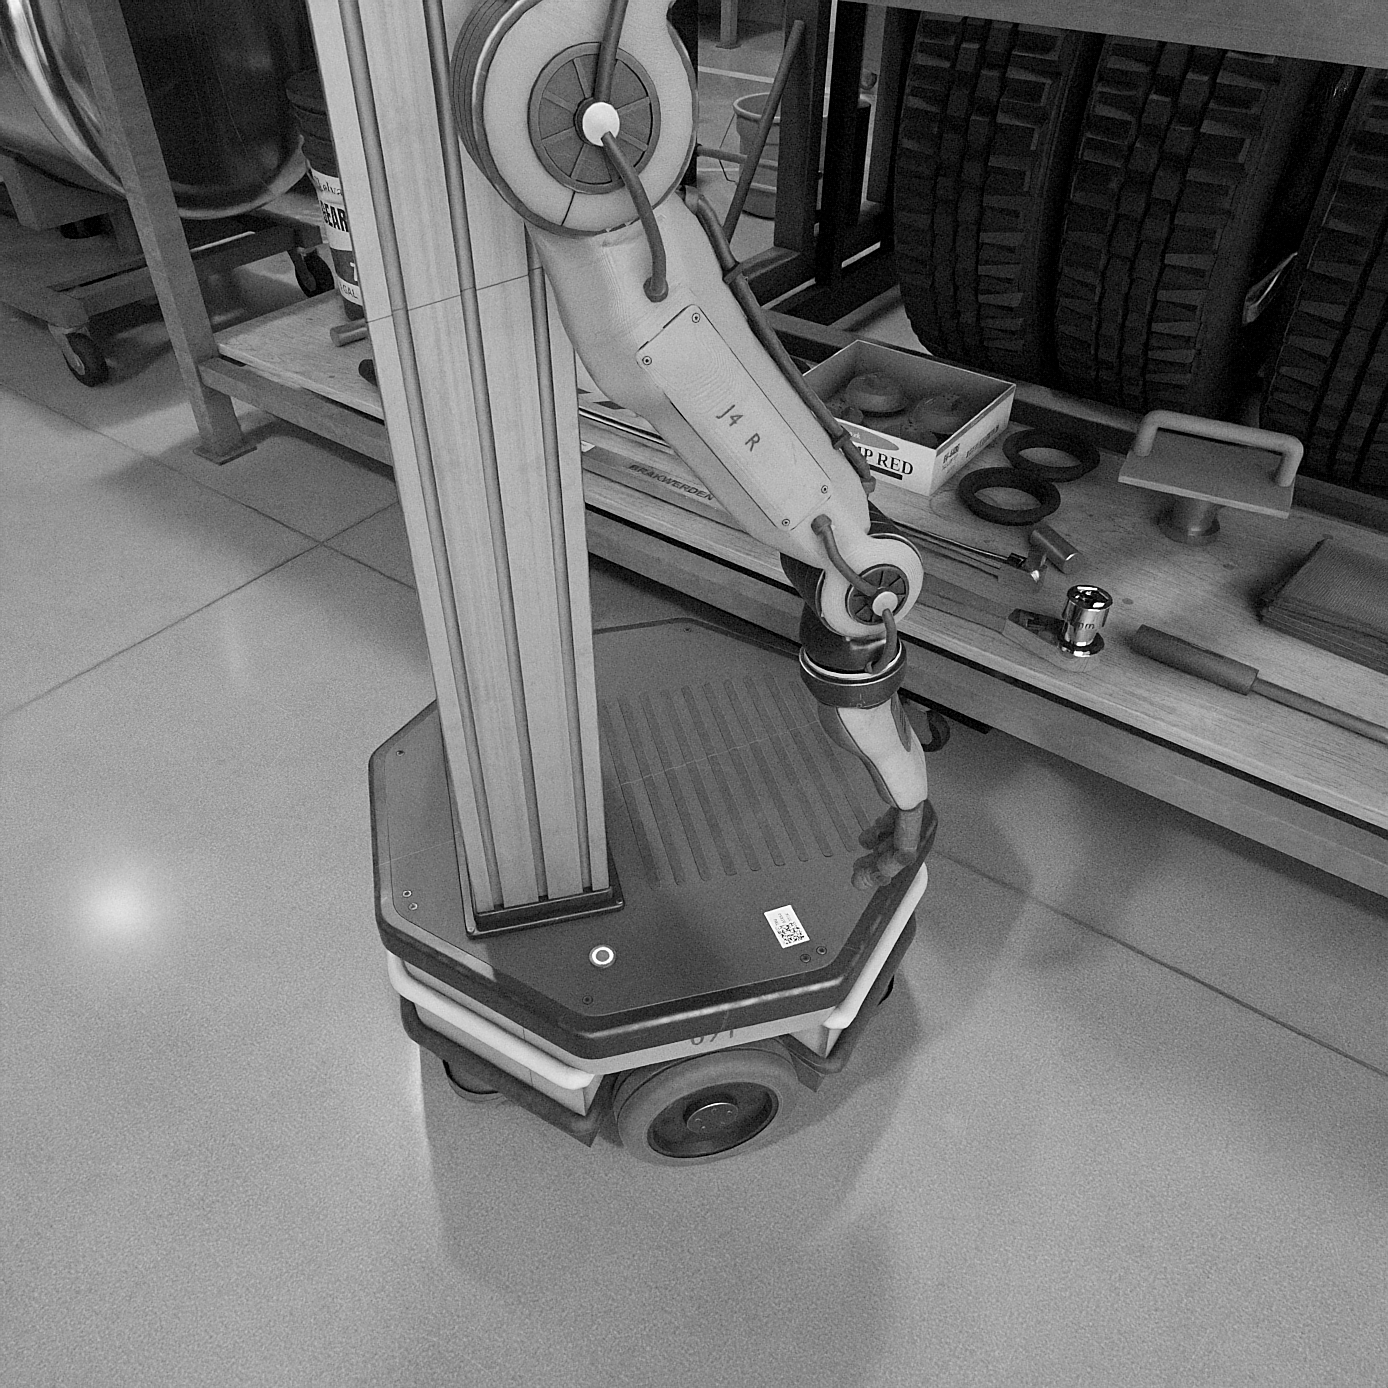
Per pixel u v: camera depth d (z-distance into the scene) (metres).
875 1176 1.004
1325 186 1.463
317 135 1.745
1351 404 1.630
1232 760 1.148
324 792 1.367
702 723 1.091
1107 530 1.466
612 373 0.512
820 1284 0.933
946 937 1.207
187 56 1.878
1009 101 1.610
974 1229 0.969
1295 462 1.348
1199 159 1.504
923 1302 0.923
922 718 1.389
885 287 2.552
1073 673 1.238
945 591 1.315
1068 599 1.206
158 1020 1.121
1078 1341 0.901
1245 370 1.987
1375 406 1.584
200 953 1.183
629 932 0.899
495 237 0.563
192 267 1.810
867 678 0.657
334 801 1.355
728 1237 0.962
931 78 1.670
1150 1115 1.051
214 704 1.490
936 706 1.352
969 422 1.546
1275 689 1.185
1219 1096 1.066
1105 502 1.521
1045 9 0.808
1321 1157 1.021
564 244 0.473
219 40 1.910
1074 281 1.729
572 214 0.451
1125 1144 1.029
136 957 1.179
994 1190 0.995
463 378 0.605
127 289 2.213
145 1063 1.084
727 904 0.922
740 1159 1.015
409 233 0.551
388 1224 0.968
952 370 1.689
